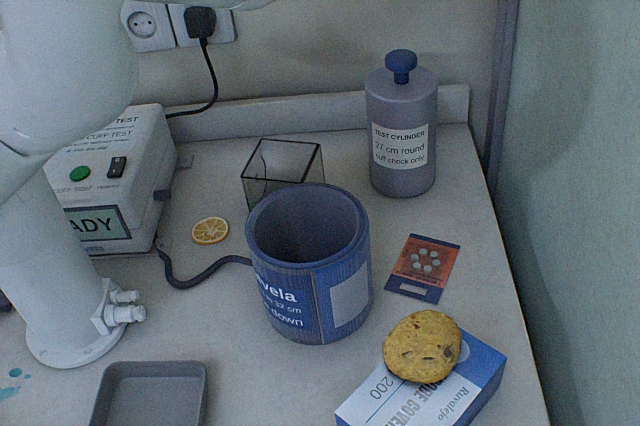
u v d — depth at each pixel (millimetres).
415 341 493
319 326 574
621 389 453
